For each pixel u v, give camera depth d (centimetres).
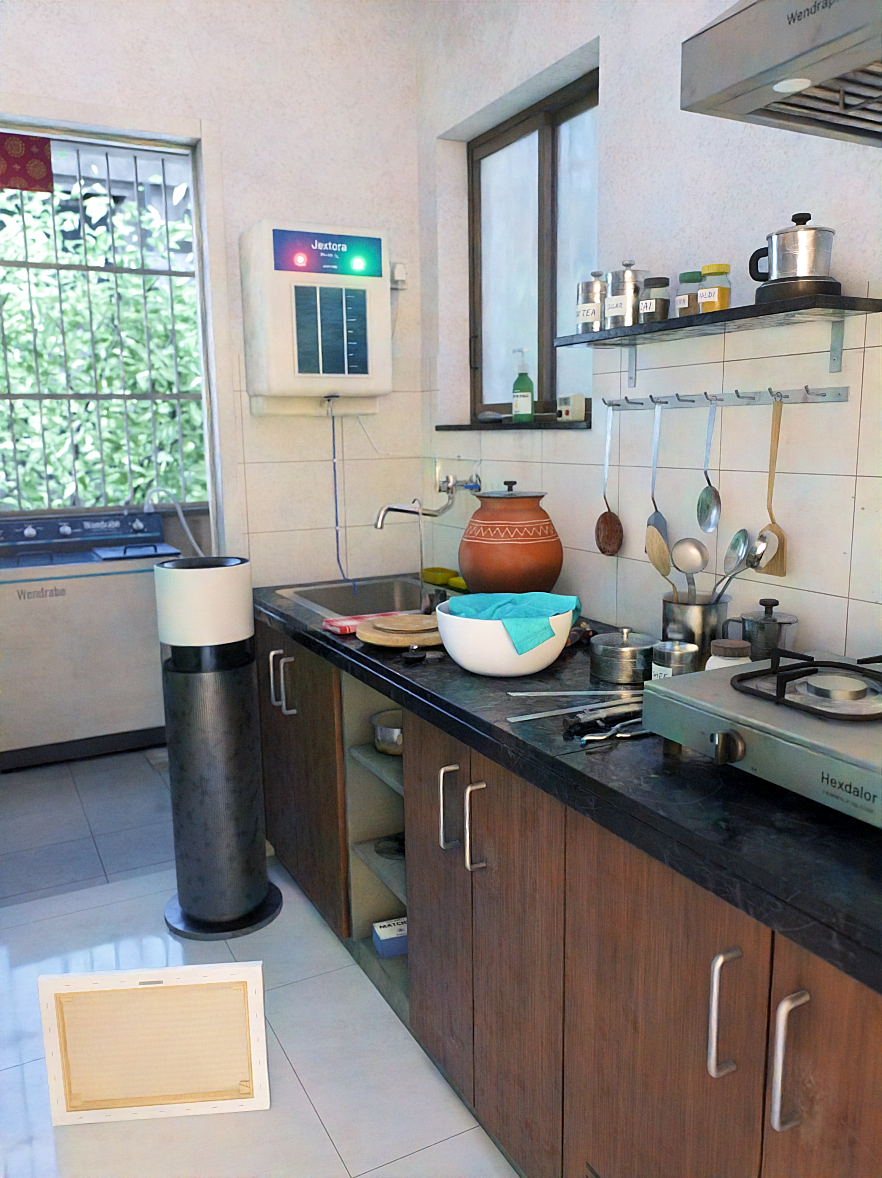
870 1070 85.2
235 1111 174.0
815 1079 91.3
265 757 264.3
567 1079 133.4
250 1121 171.7
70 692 355.0
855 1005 86.0
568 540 217.7
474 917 155.1
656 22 176.3
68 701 355.2
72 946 231.8
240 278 249.8
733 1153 103.1
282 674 230.2
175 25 232.7
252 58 242.6
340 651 194.3
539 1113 141.7
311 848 233.4
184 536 413.2
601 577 207.7
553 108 228.2
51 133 229.4
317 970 219.7
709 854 98.7
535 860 135.5
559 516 220.1
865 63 96.1
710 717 114.3
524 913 139.9
